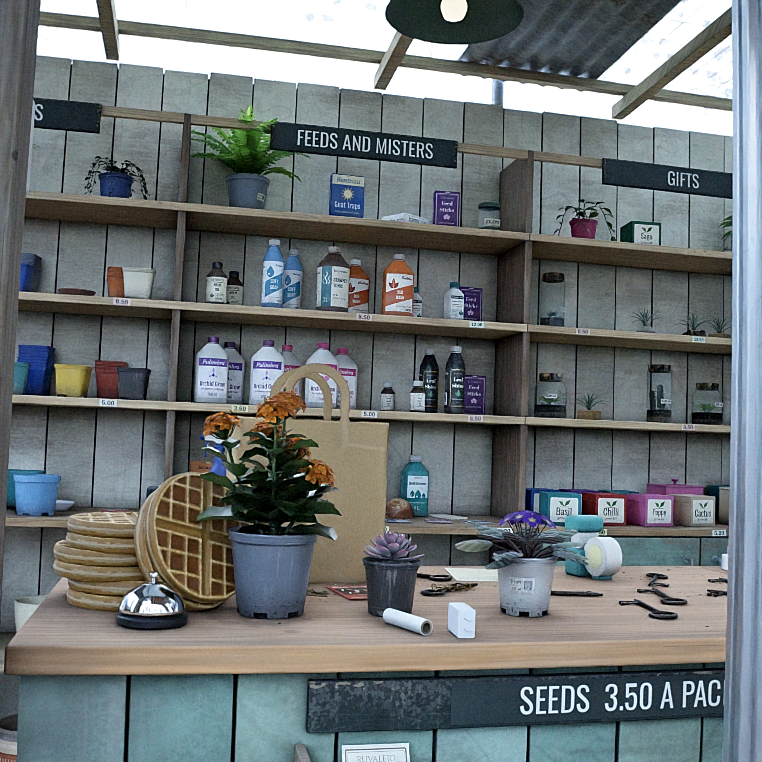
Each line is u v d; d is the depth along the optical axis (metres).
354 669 1.029
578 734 1.117
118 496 2.925
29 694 0.981
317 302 2.870
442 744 1.077
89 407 2.829
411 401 2.926
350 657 1.029
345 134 2.851
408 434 3.143
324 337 3.096
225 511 1.206
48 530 2.869
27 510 2.527
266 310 2.774
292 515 1.175
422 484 3.017
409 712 1.058
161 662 0.984
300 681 1.045
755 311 0.942
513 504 2.965
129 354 2.956
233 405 2.737
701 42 2.794
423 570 1.642
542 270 3.280
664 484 3.232
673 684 1.131
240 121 2.792
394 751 1.059
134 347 2.961
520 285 3.001
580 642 1.090
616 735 1.134
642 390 3.342
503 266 3.173
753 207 0.948
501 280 3.187
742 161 0.970
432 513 3.144
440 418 2.874
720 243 3.441
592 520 1.645
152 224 2.936
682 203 3.417
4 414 0.928
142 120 3.004
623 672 1.122
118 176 2.790
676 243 3.403
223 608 1.214
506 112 3.285
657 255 3.124
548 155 3.010
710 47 2.799
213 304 2.740
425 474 3.022
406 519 2.846
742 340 0.948
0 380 0.904
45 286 2.908
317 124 3.129
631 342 3.146
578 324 3.297
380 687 1.052
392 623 1.140
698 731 1.150
